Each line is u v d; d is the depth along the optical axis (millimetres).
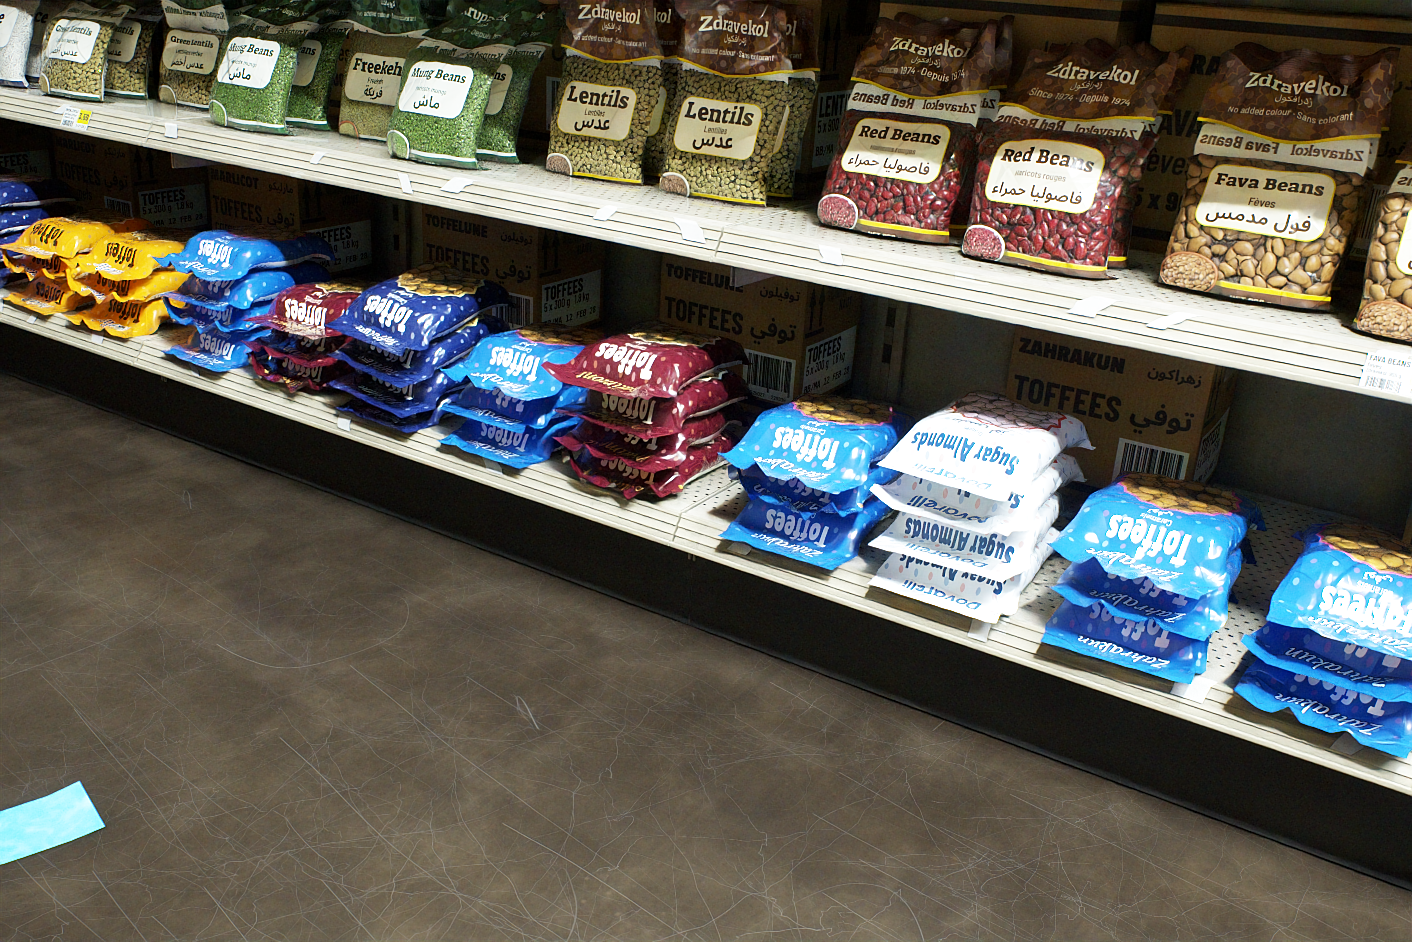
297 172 1617
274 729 1236
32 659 1325
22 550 1546
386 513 1703
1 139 2550
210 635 1390
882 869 1097
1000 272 1201
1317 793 1129
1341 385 1025
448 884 1049
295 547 1595
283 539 1614
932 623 1244
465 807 1143
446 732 1247
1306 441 1504
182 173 2355
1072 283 1176
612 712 1296
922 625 1243
